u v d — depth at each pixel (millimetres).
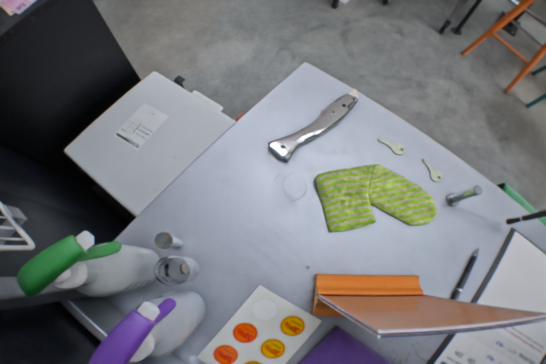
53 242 493
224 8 1629
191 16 1610
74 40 714
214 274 430
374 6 1651
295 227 451
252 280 427
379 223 452
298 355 392
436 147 492
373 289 402
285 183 472
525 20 1700
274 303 416
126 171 869
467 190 412
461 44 1573
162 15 1619
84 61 797
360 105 515
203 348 395
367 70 1487
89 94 910
